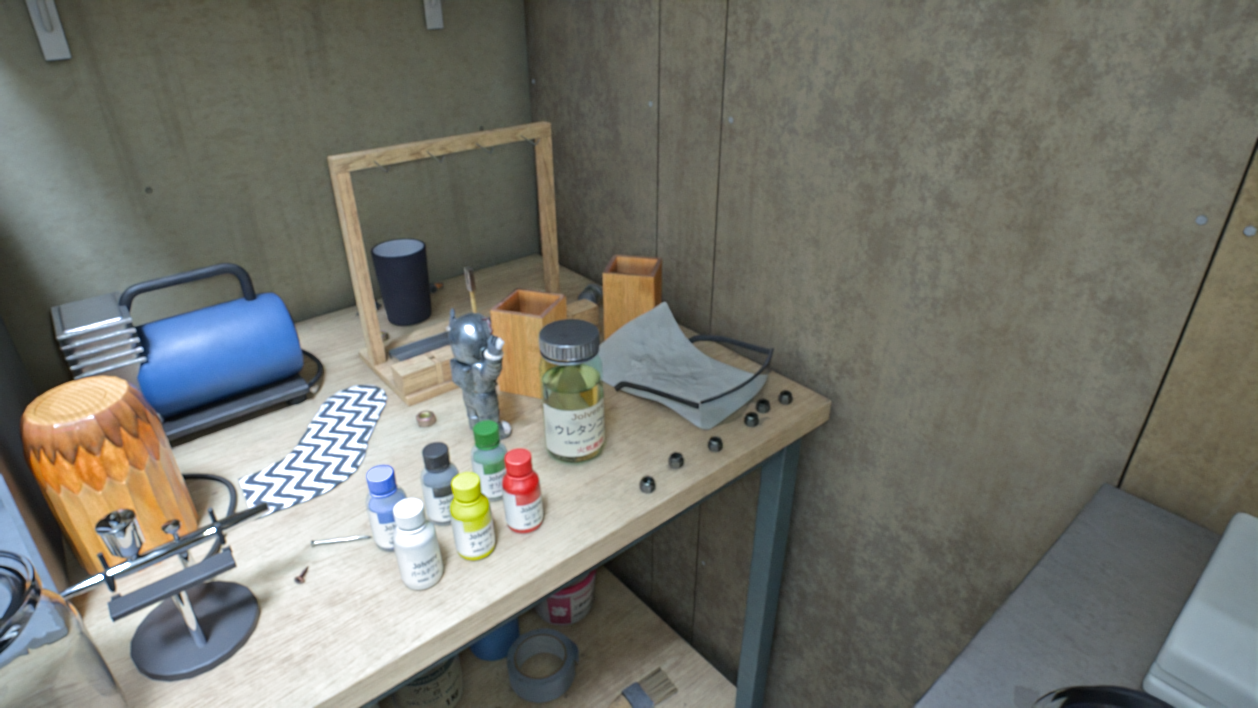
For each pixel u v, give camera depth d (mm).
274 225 924
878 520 821
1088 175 540
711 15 776
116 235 810
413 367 794
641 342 880
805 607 975
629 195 988
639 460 709
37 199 748
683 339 900
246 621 521
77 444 512
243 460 708
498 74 1055
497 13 1018
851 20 651
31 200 744
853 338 767
